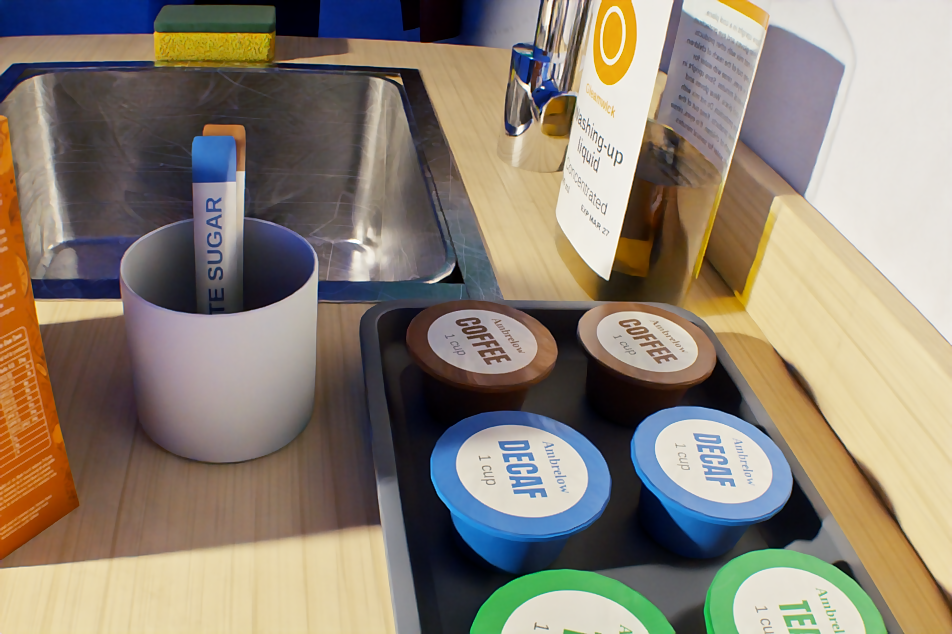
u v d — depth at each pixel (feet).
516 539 0.720
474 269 1.291
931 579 0.861
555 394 1.051
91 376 0.967
